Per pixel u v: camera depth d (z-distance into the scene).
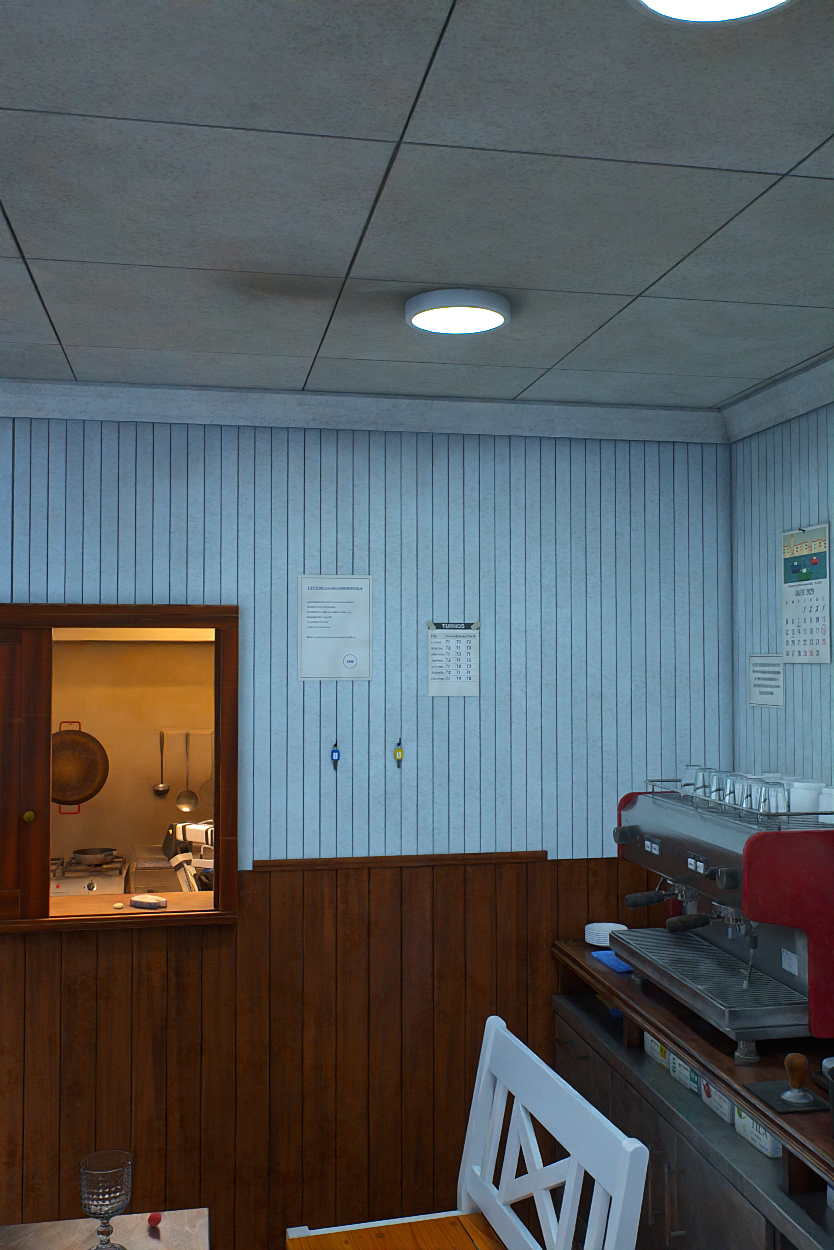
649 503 3.439
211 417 3.188
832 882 2.327
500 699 3.333
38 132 1.623
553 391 3.195
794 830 2.324
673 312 2.468
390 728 3.269
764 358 2.847
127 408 3.138
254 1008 3.172
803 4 1.307
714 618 3.466
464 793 3.307
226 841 3.125
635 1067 2.735
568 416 3.358
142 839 6.176
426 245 2.068
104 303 2.403
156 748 6.206
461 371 2.973
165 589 3.164
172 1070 3.125
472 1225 2.835
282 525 3.231
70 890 5.564
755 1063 2.318
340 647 3.248
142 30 1.360
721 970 2.573
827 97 1.524
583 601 3.390
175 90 1.504
